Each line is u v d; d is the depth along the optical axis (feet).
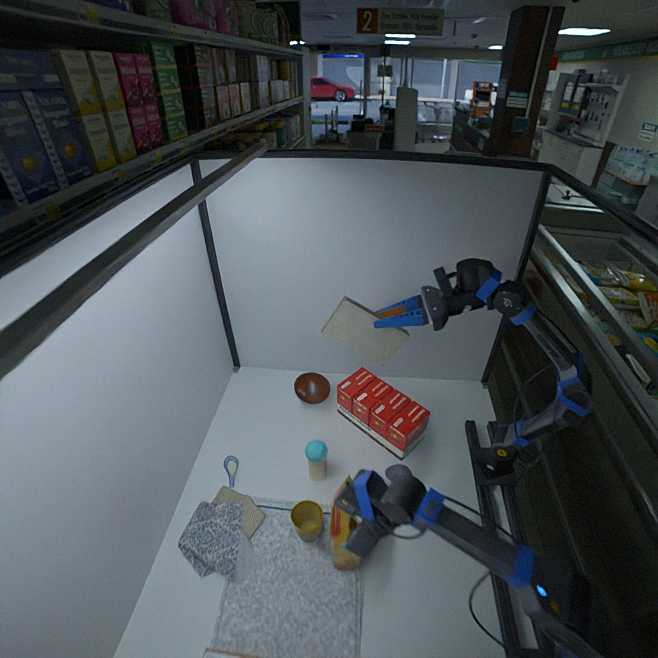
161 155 3.286
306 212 3.346
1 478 1.459
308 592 2.574
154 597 2.505
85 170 2.434
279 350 4.429
